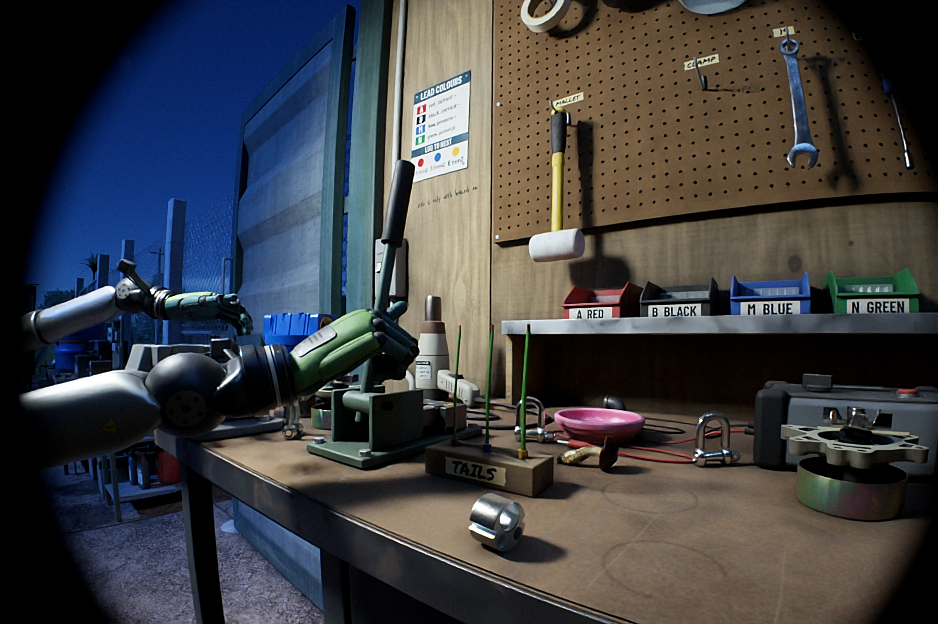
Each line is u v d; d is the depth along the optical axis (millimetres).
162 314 743
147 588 1469
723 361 723
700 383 745
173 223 3160
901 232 559
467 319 1061
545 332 751
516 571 236
